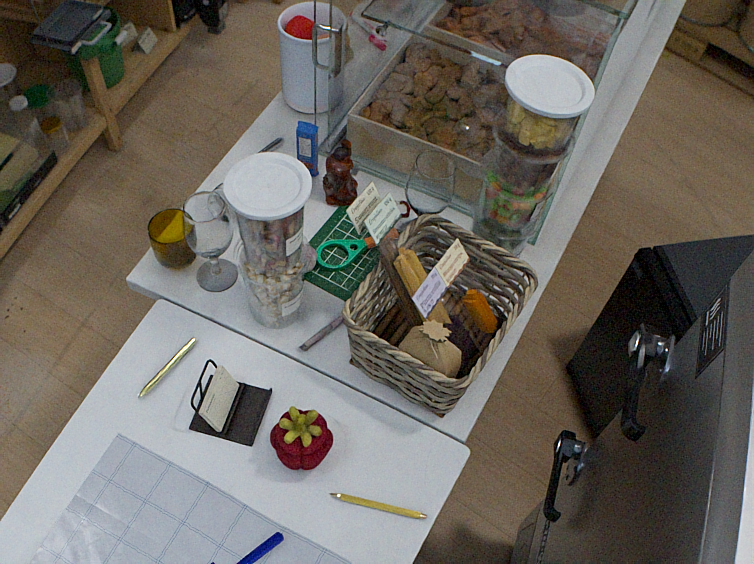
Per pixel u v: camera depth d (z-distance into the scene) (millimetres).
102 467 1082
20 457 2005
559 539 1323
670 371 941
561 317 2073
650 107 2327
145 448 1088
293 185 884
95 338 2106
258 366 1121
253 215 864
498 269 1045
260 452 1079
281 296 1054
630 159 2252
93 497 1068
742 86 2340
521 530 1725
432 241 1077
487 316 1079
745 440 661
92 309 2136
